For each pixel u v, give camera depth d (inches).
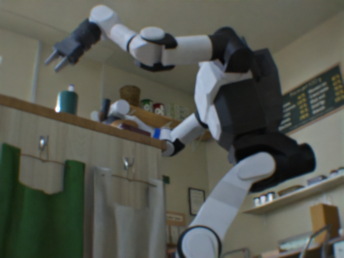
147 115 197.12
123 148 57.64
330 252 146.19
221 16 177.26
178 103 224.07
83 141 54.23
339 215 154.39
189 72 213.28
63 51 59.72
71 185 49.75
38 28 177.55
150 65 58.25
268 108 62.90
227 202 58.55
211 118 65.36
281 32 187.38
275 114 63.02
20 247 43.07
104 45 191.18
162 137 78.47
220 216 57.82
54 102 179.34
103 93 196.99
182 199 202.67
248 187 58.42
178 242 55.71
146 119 200.44
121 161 56.69
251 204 191.06
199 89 66.48
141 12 173.21
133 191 56.12
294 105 184.41
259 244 181.62
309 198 167.36
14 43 176.82
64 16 172.24
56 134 52.19
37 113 51.57
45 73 181.53
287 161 61.23
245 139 62.48
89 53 195.74
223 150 213.95
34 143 49.91
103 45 191.14
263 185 60.66
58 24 176.37
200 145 222.75
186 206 202.58
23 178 47.46
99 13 61.34
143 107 199.67
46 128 51.62
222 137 64.27
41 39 184.28
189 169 212.19
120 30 59.50
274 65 65.95
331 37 176.19
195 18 177.92
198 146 221.61
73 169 50.52
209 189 215.18
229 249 194.60
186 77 217.10
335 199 157.60
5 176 44.78
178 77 216.82
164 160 204.67
